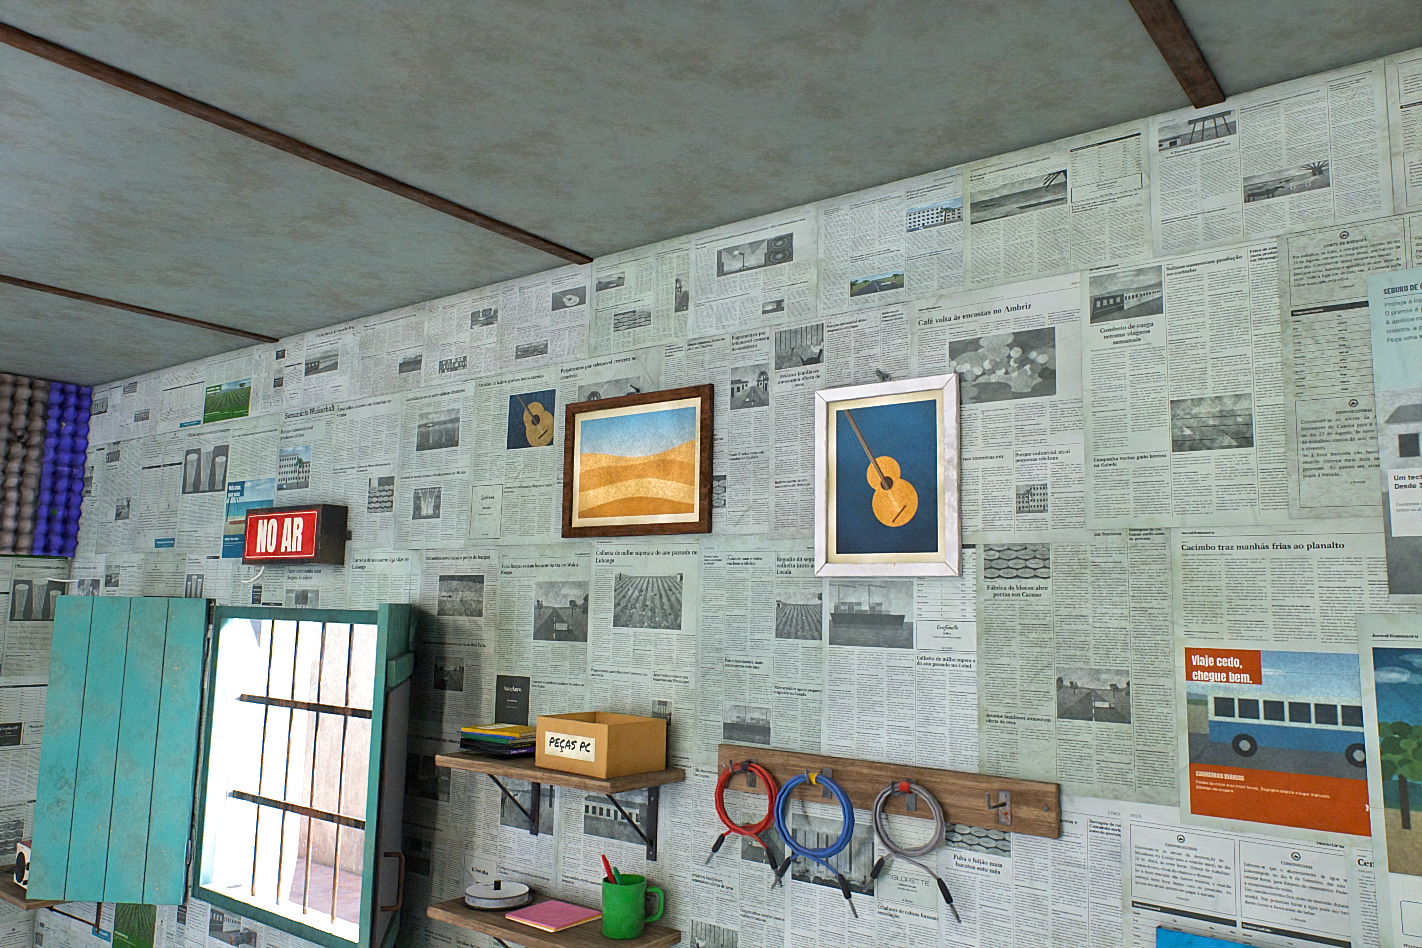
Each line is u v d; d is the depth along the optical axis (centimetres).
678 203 189.2
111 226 207.2
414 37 135.4
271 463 288.8
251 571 288.7
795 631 179.0
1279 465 136.8
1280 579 135.1
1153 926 139.5
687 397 197.7
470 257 221.2
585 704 206.5
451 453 241.3
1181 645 141.3
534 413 225.6
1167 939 136.4
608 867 186.8
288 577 276.7
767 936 175.4
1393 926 123.6
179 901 287.0
